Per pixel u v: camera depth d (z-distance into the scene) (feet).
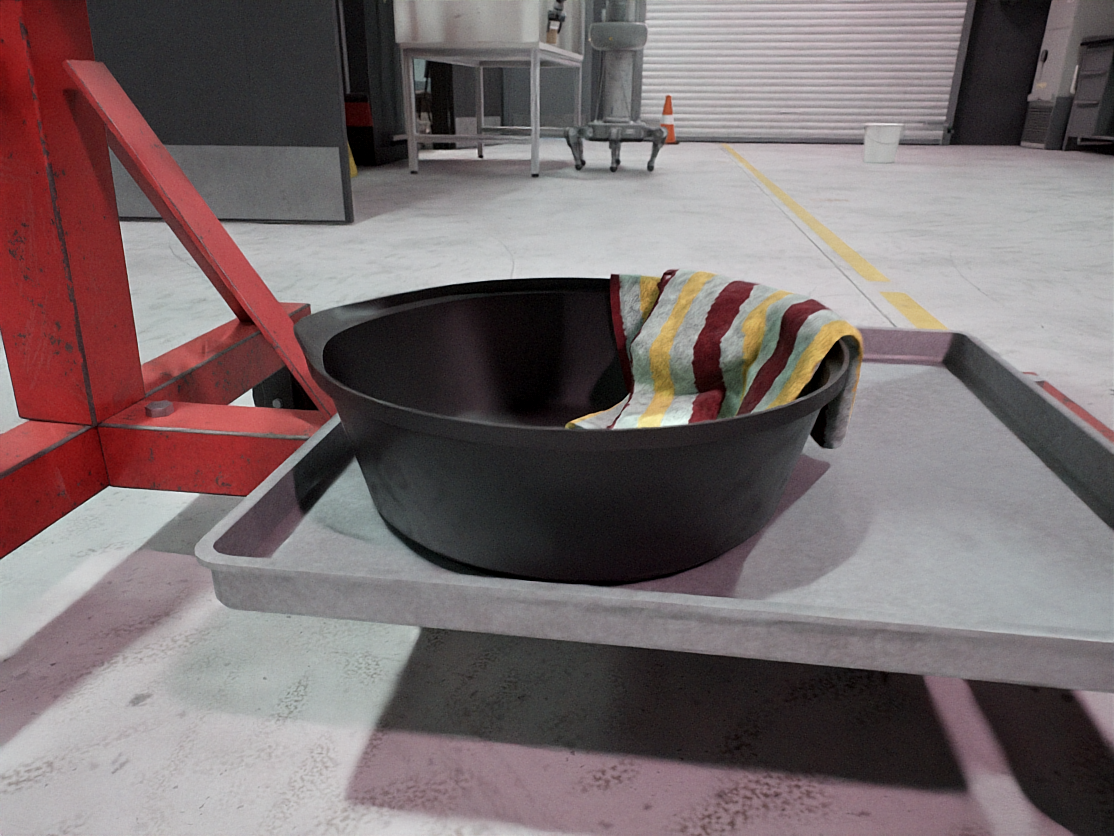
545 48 14.596
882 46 25.967
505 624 1.310
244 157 8.940
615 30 15.220
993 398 2.378
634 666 2.080
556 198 11.849
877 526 1.665
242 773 1.744
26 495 1.958
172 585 2.409
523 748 1.815
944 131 26.509
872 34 25.898
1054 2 24.498
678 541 1.392
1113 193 12.967
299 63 8.550
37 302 2.043
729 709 1.937
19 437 2.085
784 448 1.415
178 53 8.576
